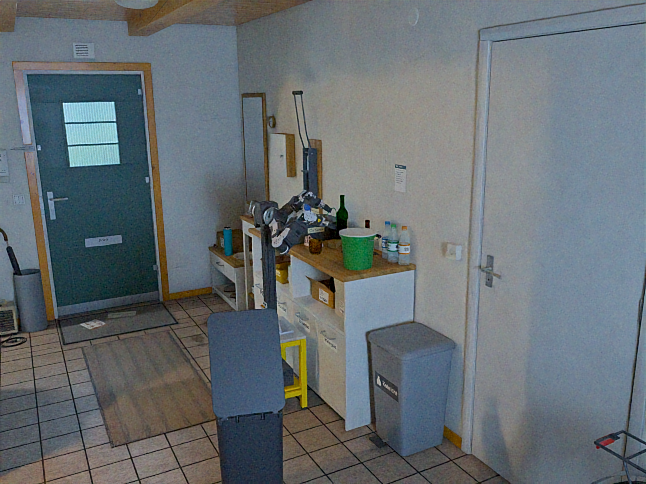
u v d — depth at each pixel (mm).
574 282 2315
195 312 5111
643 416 2108
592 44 2115
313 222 3083
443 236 3001
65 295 5017
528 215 2483
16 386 3831
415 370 2891
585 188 2217
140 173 5101
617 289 2149
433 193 3030
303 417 3404
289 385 3466
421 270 3206
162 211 5240
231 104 5348
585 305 2283
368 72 3427
